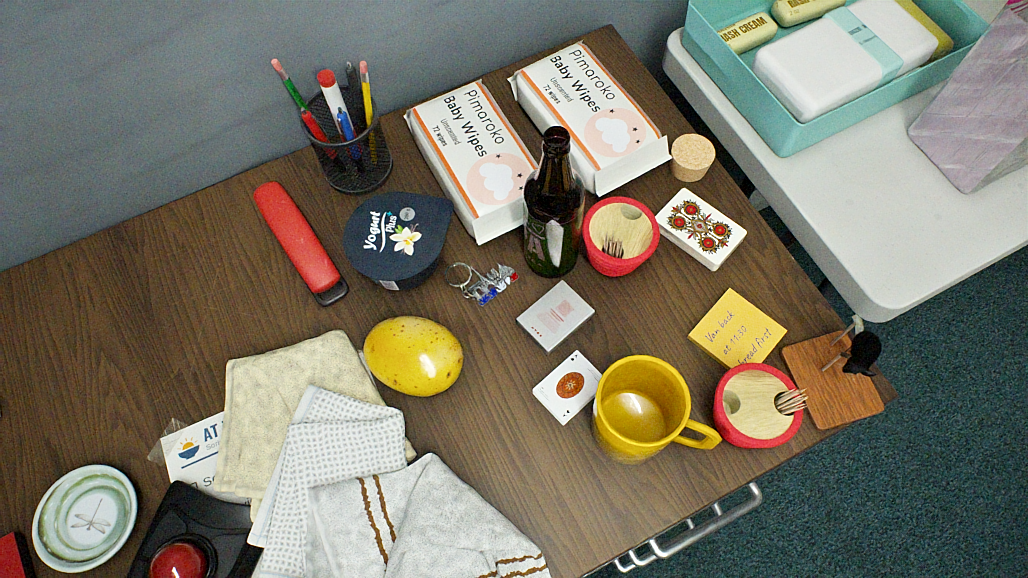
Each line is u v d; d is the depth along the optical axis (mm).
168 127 742
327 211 790
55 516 639
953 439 1407
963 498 1357
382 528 609
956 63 831
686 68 885
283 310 738
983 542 1322
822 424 667
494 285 743
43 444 680
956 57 812
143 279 757
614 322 725
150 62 668
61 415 693
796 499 1363
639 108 777
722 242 745
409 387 653
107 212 801
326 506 590
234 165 835
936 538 1327
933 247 767
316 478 619
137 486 661
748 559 1318
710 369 701
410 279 704
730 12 901
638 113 771
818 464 1392
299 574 617
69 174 731
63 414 693
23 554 626
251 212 792
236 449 667
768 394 630
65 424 689
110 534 634
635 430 670
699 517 1353
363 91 688
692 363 704
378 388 699
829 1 892
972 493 1361
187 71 696
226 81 728
